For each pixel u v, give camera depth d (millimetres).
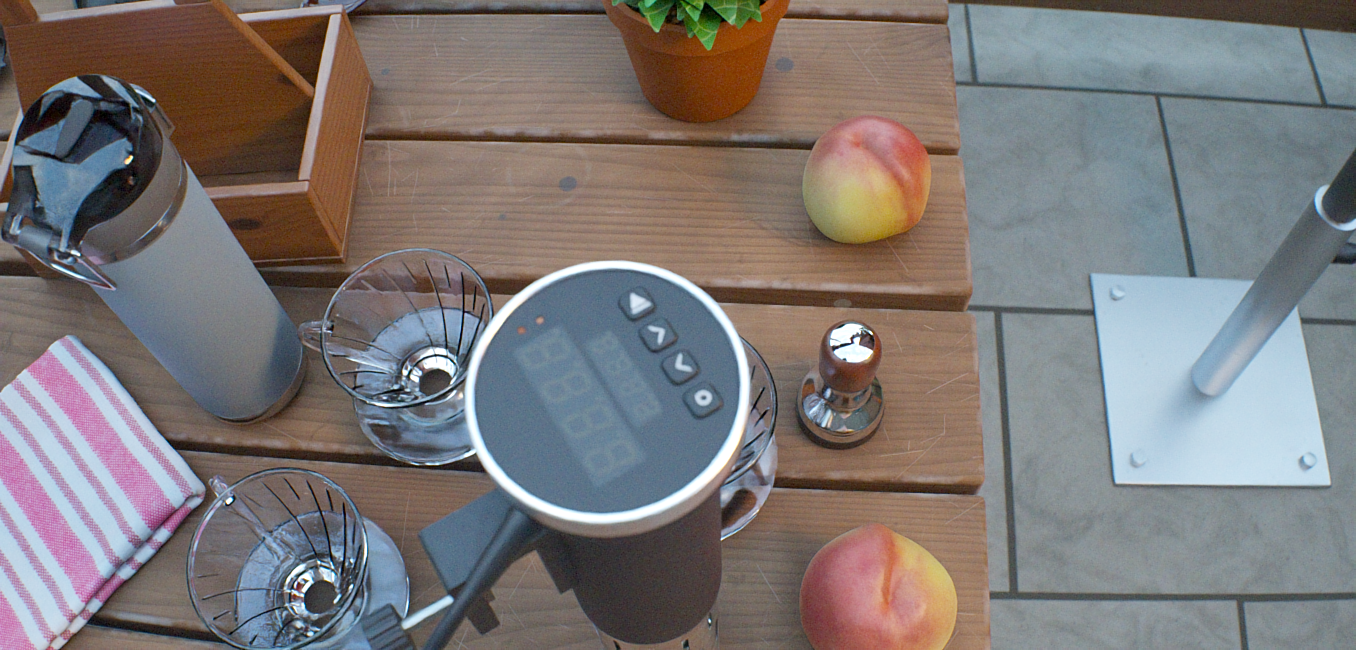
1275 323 1293
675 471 309
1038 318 1555
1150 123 1711
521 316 336
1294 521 1383
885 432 682
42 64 685
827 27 844
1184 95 1736
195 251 566
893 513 657
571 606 640
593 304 336
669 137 803
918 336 712
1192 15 1678
